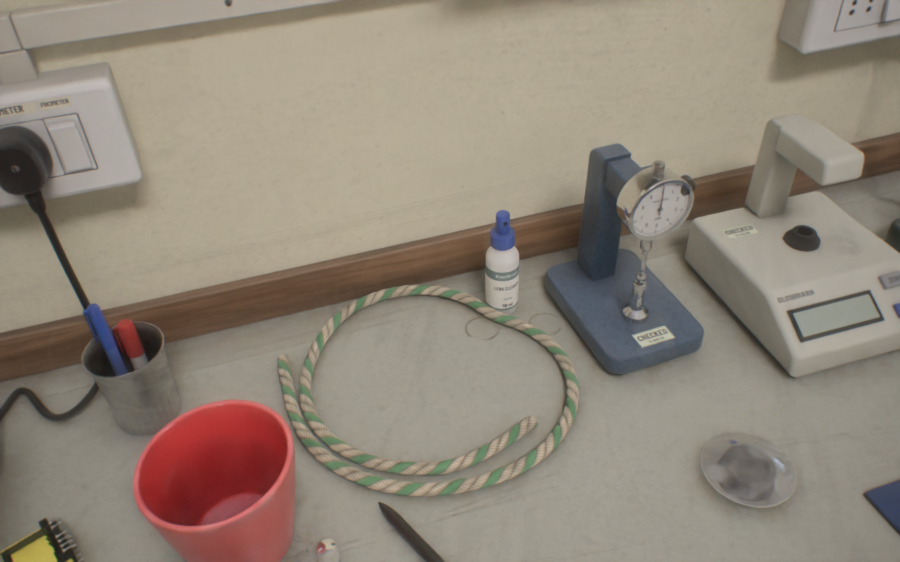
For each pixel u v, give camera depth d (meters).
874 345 0.673
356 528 0.578
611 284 0.745
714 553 0.549
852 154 0.651
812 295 0.676
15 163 0.540
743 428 0.634
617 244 0.731
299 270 0.747
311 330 0.752
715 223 0.755
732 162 0.850
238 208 0.697
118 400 0.626
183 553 0.509
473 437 0.640
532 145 0.754
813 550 0.547
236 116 0.644
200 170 0.664
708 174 0.850
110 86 0.558
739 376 0.679
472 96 0.701
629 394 0.669
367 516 0.586
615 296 0.731
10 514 0.602
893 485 0.581
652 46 0.727
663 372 0.687
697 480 0.597
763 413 0.645
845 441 0.619
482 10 0.654
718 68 0.767
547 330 0.737
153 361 0.617
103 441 0.655
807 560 0.541
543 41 0.689
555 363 0.702
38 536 0.561
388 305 0.776
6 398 0.700
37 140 0.553
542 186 0.789
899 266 0.696
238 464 0.584
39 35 0.547
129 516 0.596
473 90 0.698
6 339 0.690
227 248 0.719
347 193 0.723
